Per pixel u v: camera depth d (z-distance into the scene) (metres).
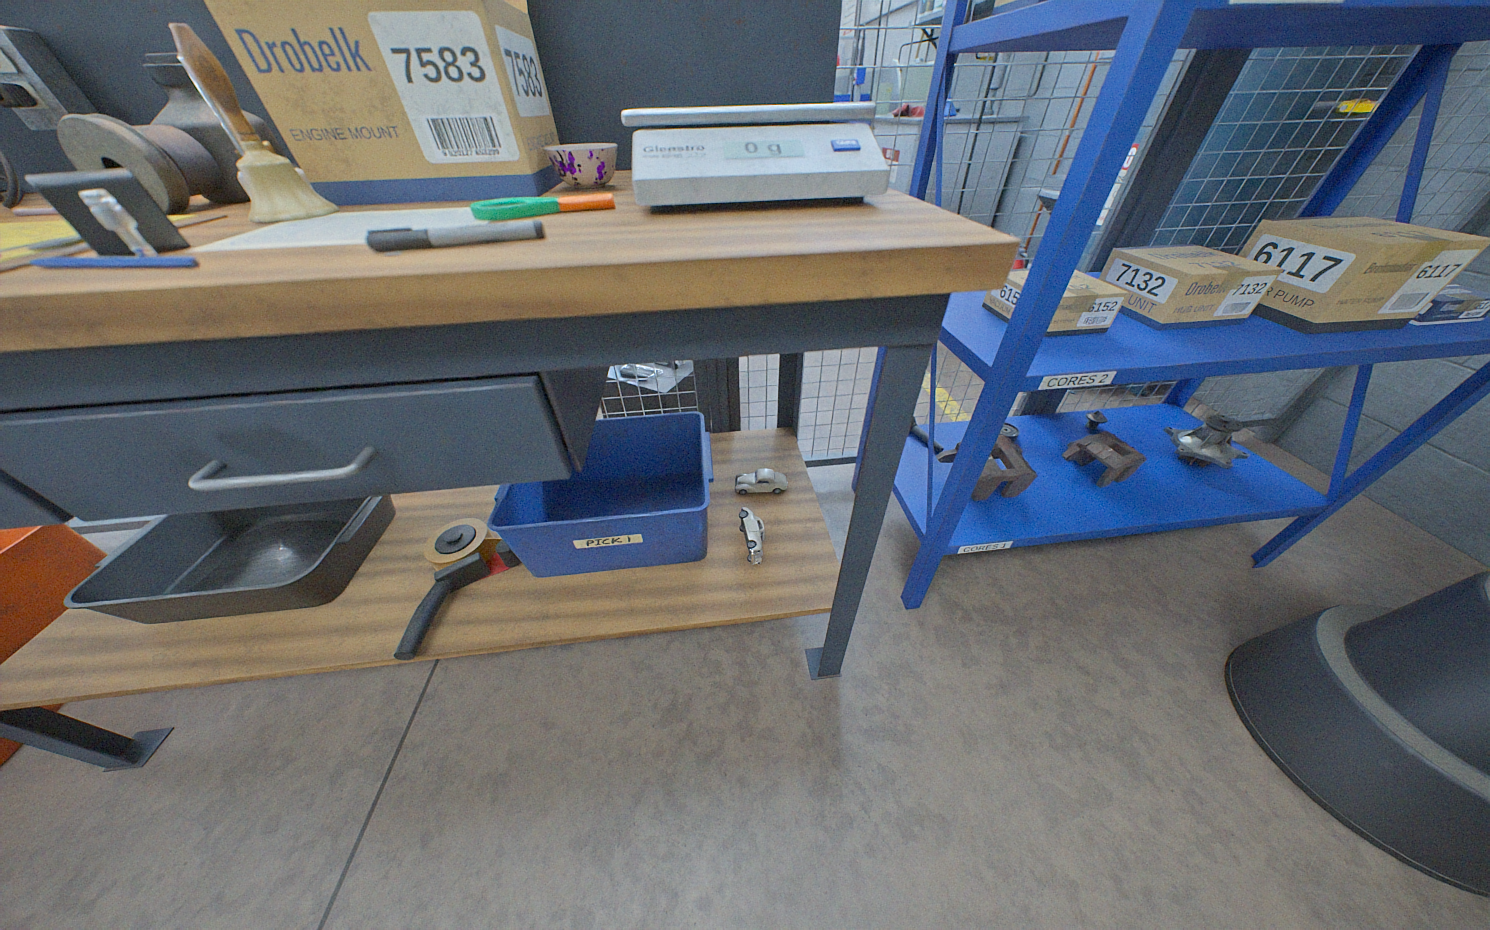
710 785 0.798
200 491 0.432
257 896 0.697
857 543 0.643
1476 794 0.614
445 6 0.444
